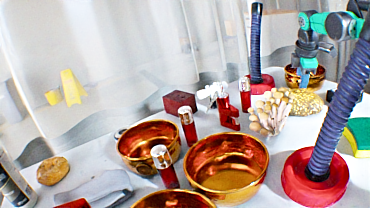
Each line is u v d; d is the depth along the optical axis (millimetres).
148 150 415
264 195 256
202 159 343
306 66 388
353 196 196
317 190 208
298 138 339
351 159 252
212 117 479
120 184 294
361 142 243
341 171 220
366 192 190
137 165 326
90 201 275
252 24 500
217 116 478
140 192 315
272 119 336
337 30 249
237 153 344
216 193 237
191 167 322
